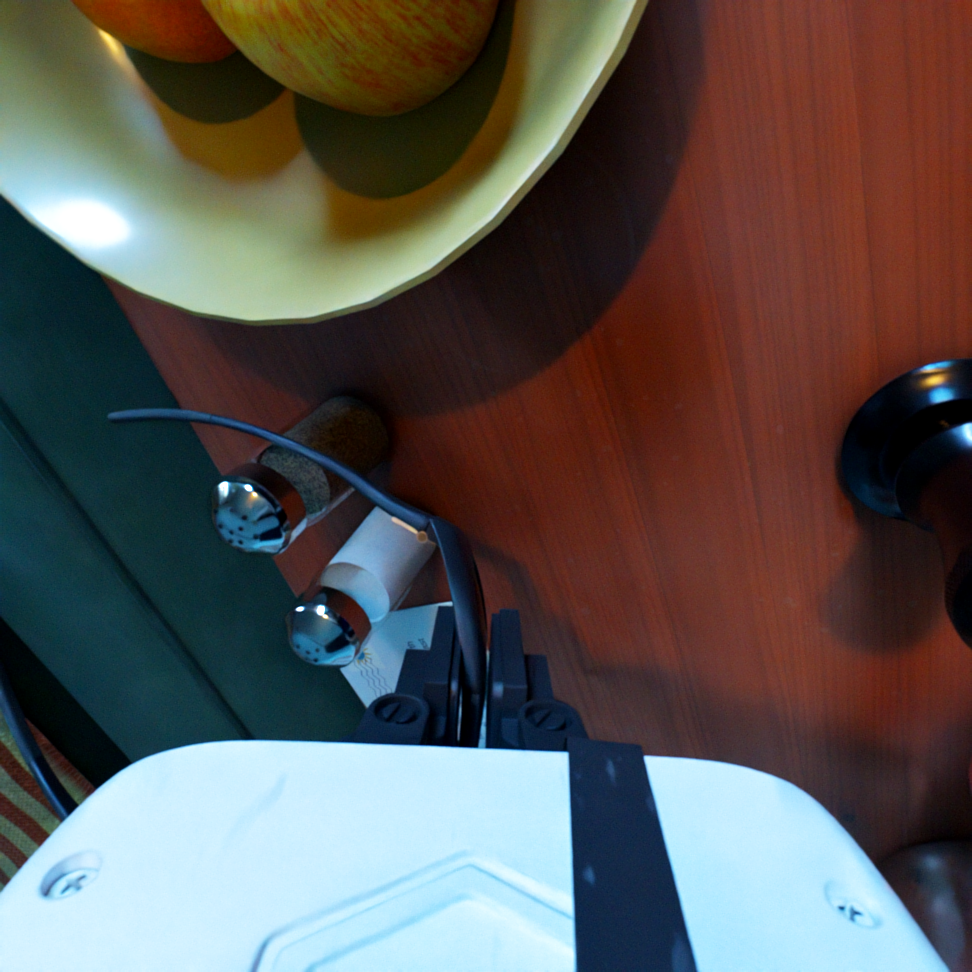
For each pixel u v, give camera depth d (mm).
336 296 155
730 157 171
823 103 158
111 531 331
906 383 179
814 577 233
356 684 366
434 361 235
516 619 146
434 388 242
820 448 206
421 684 129
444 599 305
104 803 67
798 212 172
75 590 336
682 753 311
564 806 69
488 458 252
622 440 228
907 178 160
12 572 341
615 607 273
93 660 366
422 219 165
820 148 163
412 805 68
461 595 138
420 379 242
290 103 189
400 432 259
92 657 364
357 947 52
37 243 307
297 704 421
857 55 150
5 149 168
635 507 242
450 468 260
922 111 152
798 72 156
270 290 168
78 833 63
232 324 256
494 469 254
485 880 59
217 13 129
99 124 185
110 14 151
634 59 165
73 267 323
